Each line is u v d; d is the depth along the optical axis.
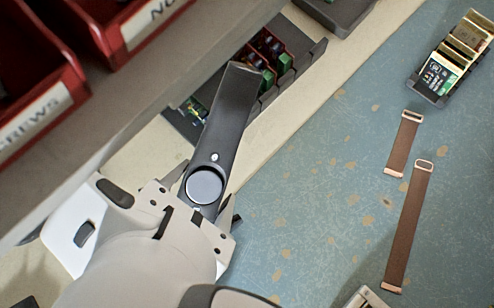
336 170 0.758
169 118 0.772
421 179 0.756
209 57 0.345
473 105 0.786
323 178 0.754
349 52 0.810
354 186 0.752
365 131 0.774
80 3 0.341
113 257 0.412
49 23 0.341
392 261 0.723
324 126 0.775
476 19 0.746
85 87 0.316
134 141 0.768
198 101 0.709
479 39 0.745
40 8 0.344
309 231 0.734
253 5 0.347
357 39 0.816
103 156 0.328
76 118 0.324
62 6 0.305
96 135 0.321
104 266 0.393
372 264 0.723
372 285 0.715
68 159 0.317
